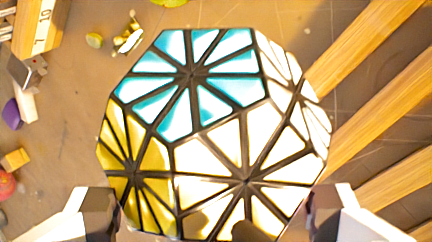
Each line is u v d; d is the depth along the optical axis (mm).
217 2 424
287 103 140
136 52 527
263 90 132
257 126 132
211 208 136
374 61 354
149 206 146
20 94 720
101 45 551
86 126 672
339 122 398
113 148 152
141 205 149
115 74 571
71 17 576
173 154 127
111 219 155
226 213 140
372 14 323
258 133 132
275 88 137
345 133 380
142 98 140
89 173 732
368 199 395
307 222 166
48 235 138
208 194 134
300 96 156
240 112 129
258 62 139
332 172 407
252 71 137
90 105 640
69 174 779
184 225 136
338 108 393
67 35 599
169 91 139
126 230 739
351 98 381
